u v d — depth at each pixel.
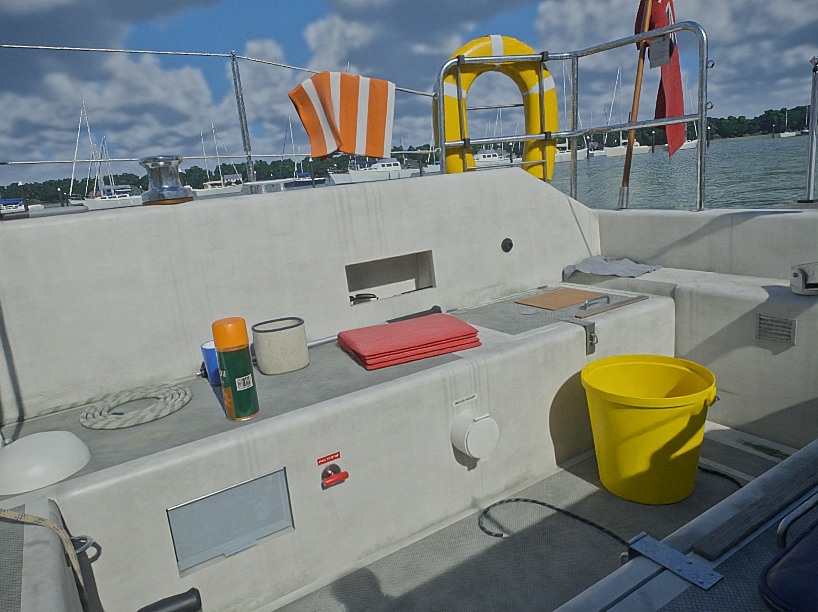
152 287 1.367
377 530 1.255
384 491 1.251
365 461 1.214
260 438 1.082
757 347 1.544
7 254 1.213
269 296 1.519
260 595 1.127
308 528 1.163
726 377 1.634
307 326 1.582
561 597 1.081
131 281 1.342
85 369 1.307
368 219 1.654
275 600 1.145
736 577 0.599
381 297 1.863
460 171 2.130
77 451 0.994
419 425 1.277
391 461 1.250
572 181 2.227
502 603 1.080
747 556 0.628
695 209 1.853
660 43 1.883
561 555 1.195
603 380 1.497
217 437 1.061
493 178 1.882
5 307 1.219
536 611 1.053
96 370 1.319
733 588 0.585
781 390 1.513
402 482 1.274
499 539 1.264
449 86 2.062
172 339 1.400
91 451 1.053
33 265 1.239
